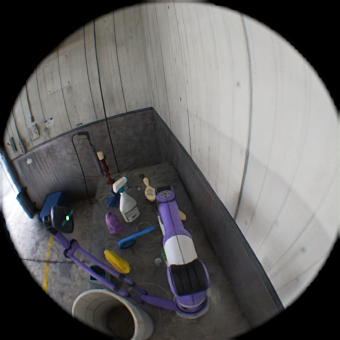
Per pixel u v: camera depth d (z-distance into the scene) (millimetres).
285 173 222
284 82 160
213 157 524
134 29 1282
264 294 293
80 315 260
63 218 339
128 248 746
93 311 330
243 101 284
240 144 347
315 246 150
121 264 598
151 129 2157
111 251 694
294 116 169
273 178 257
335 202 116
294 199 206
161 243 762
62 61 1221
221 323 379
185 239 271
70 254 377
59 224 322
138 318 280
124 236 811
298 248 193
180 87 656
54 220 315
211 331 354
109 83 1649
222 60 290
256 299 334
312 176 161
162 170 1291
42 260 1390
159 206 366
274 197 262
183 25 376
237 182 403
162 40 678
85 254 398
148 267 653
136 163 2385
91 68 1451
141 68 1649
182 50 482
